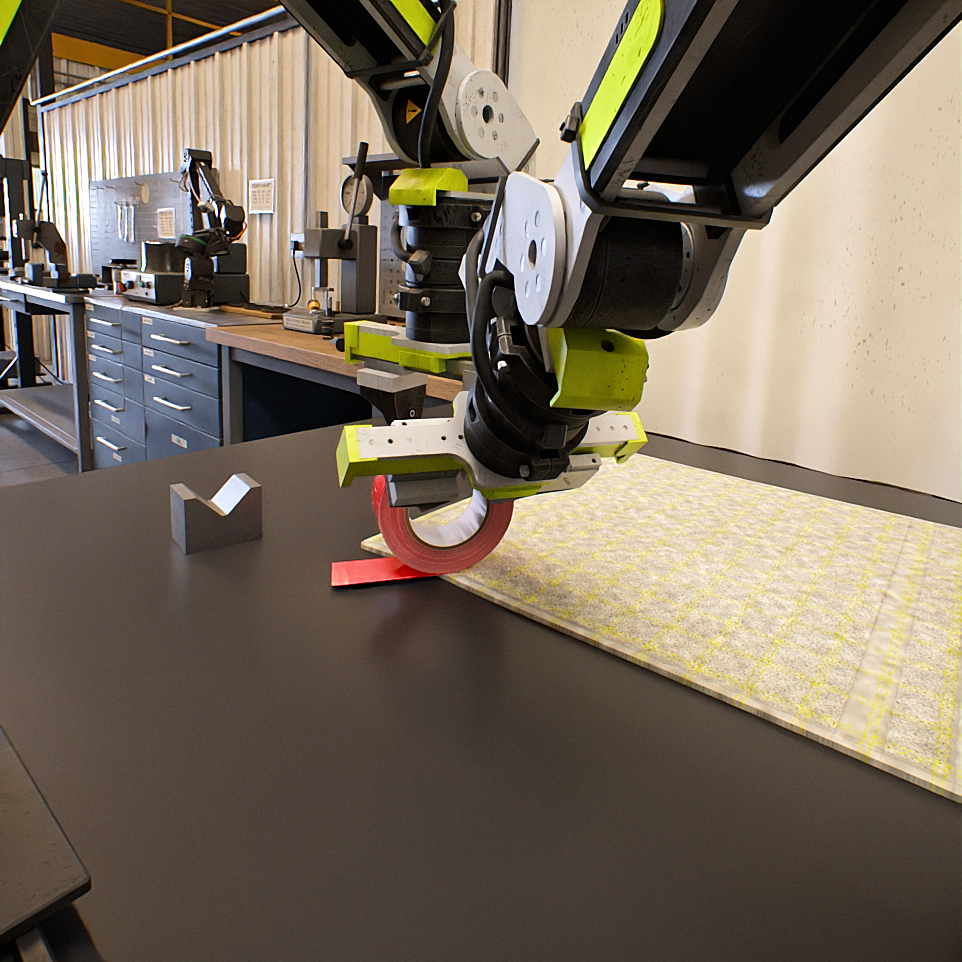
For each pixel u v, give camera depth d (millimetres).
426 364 447
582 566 518
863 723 349
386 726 335
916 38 158
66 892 215
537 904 245
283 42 2806
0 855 226
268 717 337
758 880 260
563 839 274
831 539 594
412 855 263
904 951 235
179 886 245
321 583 478
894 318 756
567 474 405
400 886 250
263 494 645
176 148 3532
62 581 459
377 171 2352
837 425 797
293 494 649
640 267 240
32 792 252
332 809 283
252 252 3117
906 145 730
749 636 428
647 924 240
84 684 354
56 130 4726
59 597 438
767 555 554
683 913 245
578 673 387
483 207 429
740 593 486
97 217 4206
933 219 725
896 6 169
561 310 243
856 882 261
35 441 3697
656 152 232
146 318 2391
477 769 310
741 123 220
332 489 669
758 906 249
